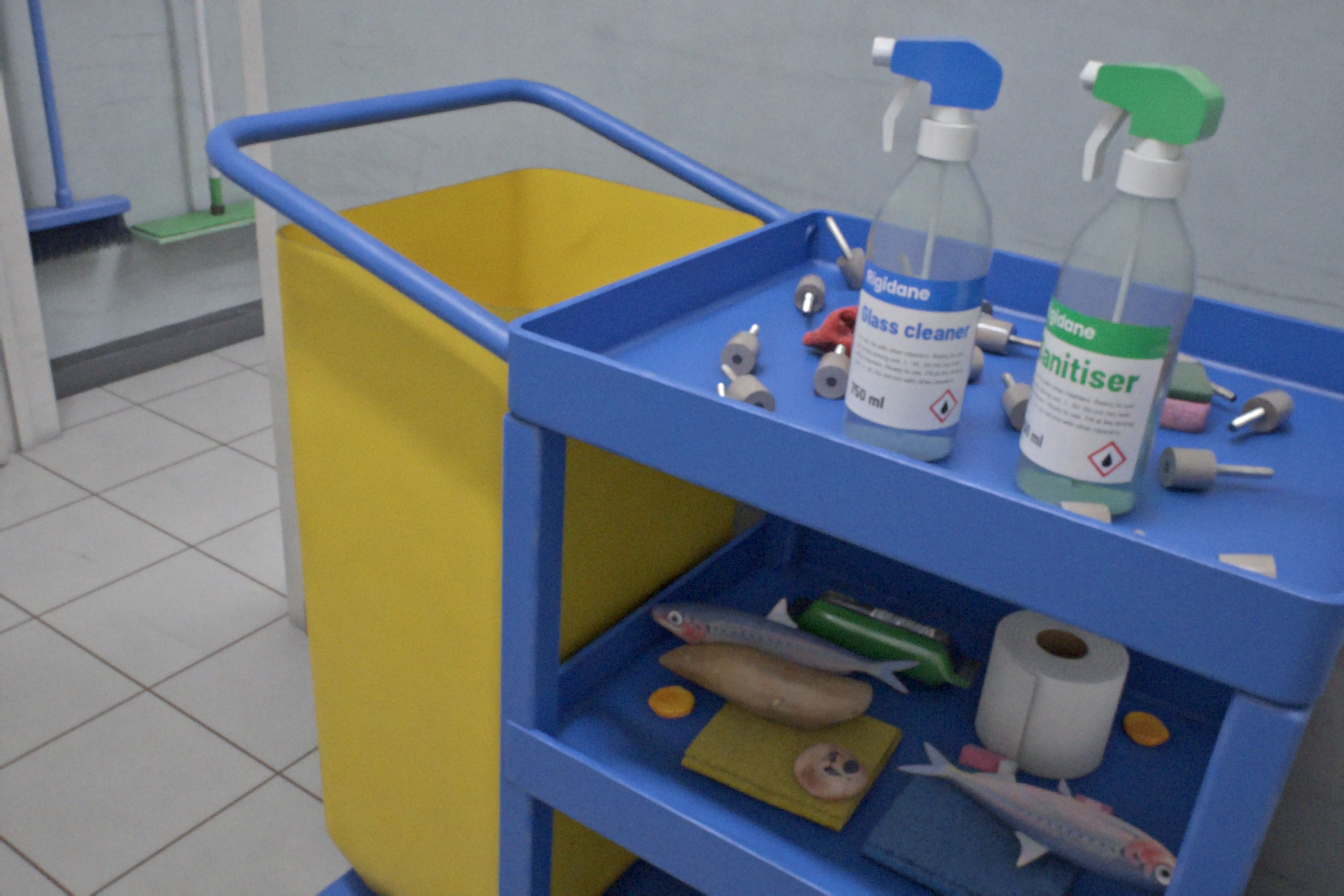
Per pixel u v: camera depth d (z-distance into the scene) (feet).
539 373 2.692
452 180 4.894
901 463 2.244
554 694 3.183
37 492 7.776
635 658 3.721
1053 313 2.379
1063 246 3.590
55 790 5.439
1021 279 3.533
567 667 3.401
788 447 2.376
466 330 2.817
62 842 5.169
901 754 3.433
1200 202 3.337
